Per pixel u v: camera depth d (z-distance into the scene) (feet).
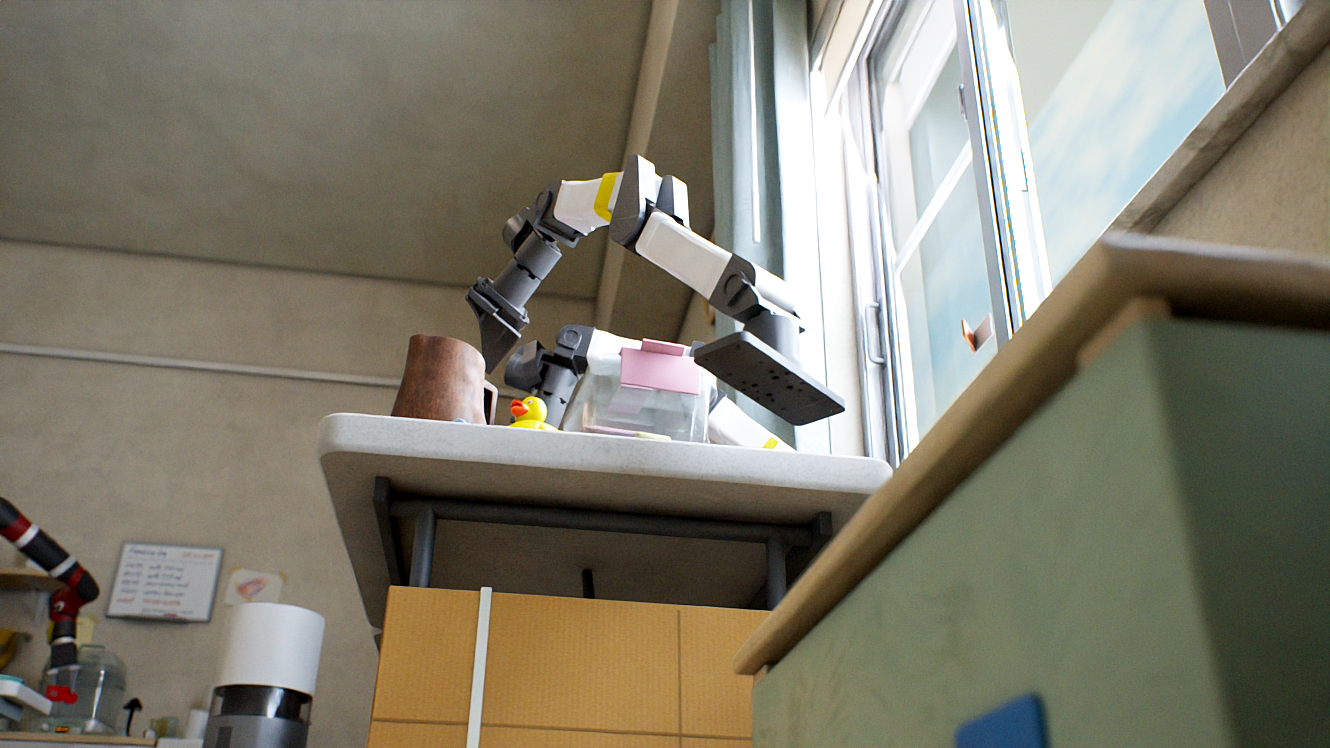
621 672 3.962
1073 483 1.516
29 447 14.927
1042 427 1.616
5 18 12.339
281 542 14.877
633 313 14.173
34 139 14.156
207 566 14.565
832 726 2.495
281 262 16.499
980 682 1.756
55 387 15.335
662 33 10.625
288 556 14.811
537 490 4.283
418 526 4.255
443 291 16.886
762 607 5.261
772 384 3.778
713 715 3.930
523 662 3.927
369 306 16.588
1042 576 1.582
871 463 4.265
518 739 3.783
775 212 7.875
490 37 12.377
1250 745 1.170
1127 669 1.354
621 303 13.965
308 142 14.053
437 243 15.954
